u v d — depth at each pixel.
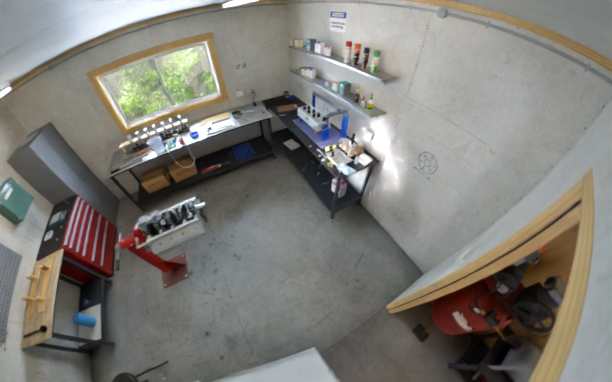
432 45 1.126
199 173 3.089
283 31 2.645
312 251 2.417
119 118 2.237
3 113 1.067
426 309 1.885
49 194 1.664
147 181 2.660
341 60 1.847
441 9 0.917
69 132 1.892
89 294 1.704
